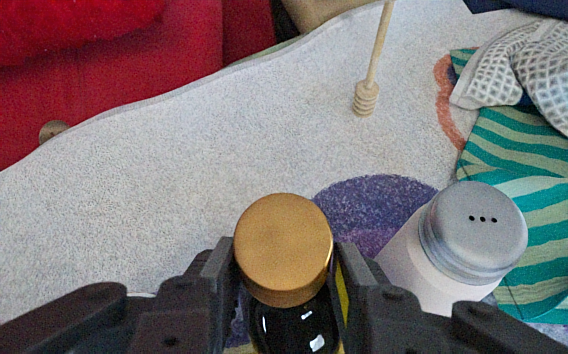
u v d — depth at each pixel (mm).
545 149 267
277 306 108
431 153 285
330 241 103
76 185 281
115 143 299
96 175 285
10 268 249
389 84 323
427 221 145
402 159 283
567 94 261
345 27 361
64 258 252
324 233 104
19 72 422
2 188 280
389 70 331
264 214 108
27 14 327
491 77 300
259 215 108
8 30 333
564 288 217
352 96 317
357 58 340
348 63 337
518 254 131
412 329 60
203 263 110
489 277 134
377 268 112
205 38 456
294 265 100
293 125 303
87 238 259
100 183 281
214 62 464
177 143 298
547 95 270
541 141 273
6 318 233
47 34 345
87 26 344
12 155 421
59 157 292
